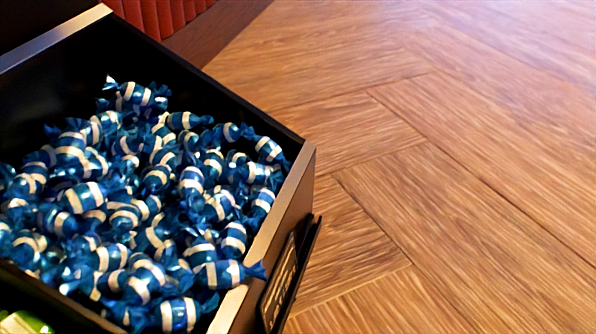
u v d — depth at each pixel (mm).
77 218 350
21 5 326
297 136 417
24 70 325
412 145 691
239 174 369
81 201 299
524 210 587
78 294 287
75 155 324
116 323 269
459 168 651
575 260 524
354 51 945
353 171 638
